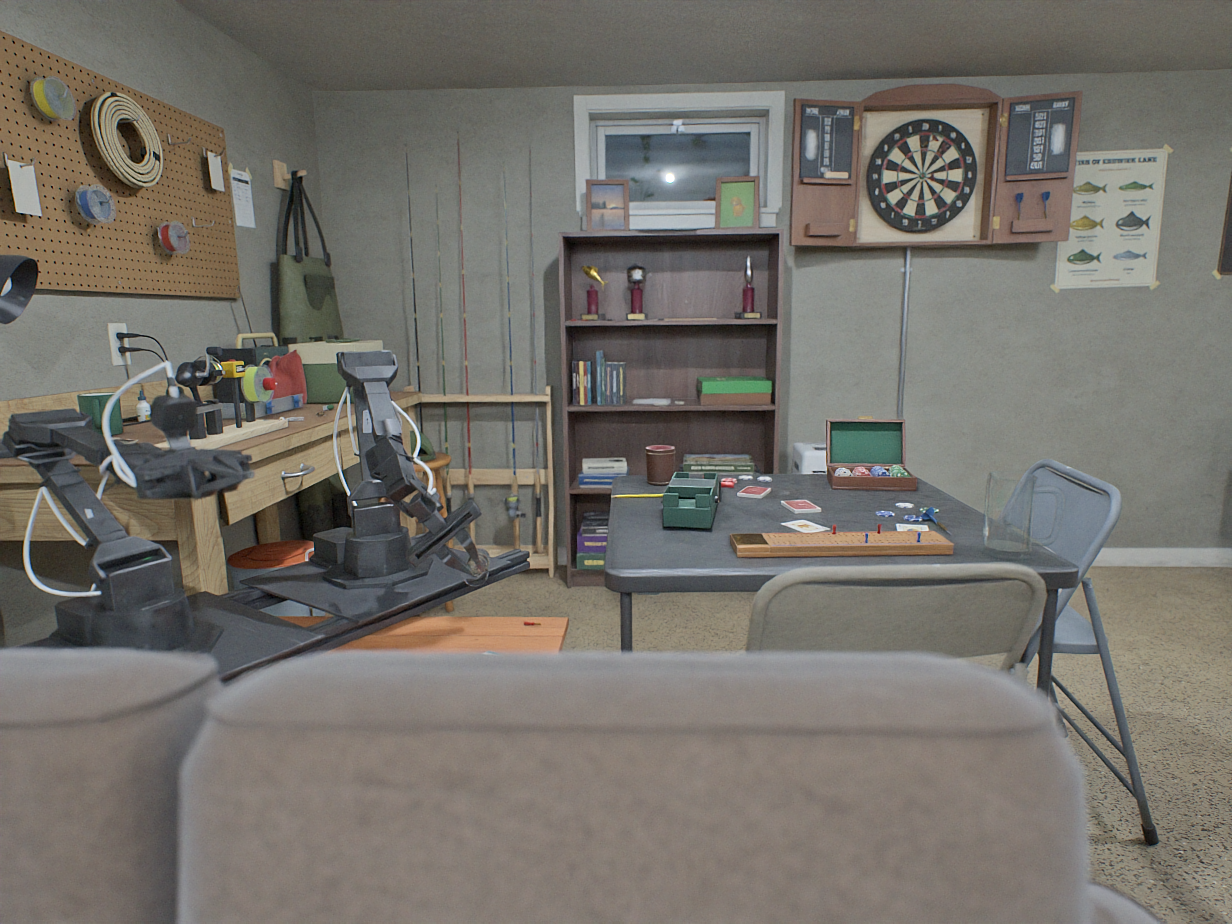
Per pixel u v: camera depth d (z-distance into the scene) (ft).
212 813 1.666
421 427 11.237
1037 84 10.475
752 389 10.378
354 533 5.028
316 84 10.512
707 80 10.484
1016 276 10.930
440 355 11.425
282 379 7.729
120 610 3.778
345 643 4.350
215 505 5.129
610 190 10.444
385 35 8.721
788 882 1.613
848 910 1.608
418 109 10.817
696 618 9.746
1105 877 5.242
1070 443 11.324
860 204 10.719
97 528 3.941
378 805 1.648
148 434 5.894
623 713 1.708
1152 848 5.522
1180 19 8.566
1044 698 1.815
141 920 1.763
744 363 11.175
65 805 1.690
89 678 1.869
